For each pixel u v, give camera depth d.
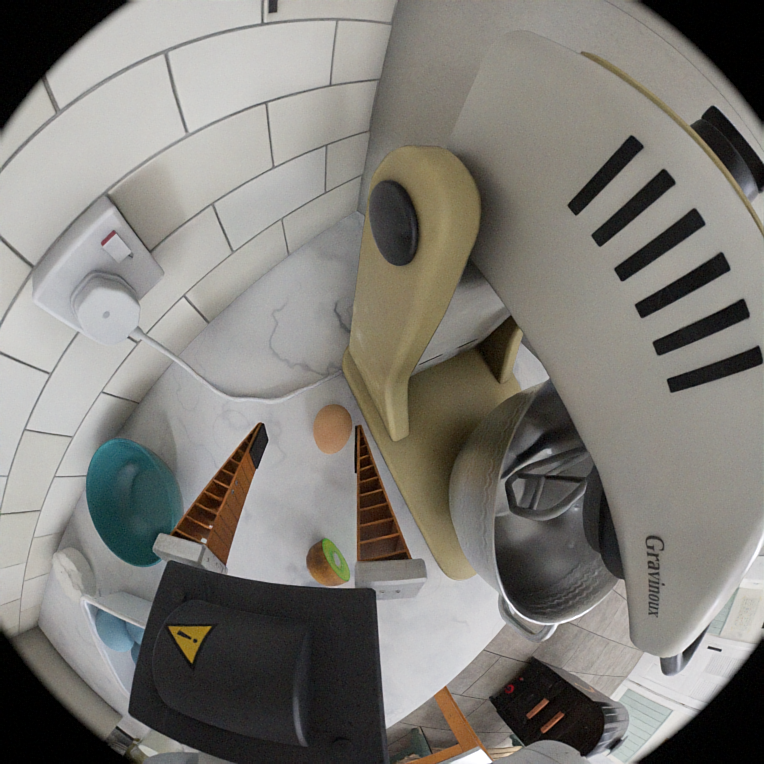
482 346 0.324
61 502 0.157
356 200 0.367
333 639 0.059
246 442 0.167
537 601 0.146
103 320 0.114
